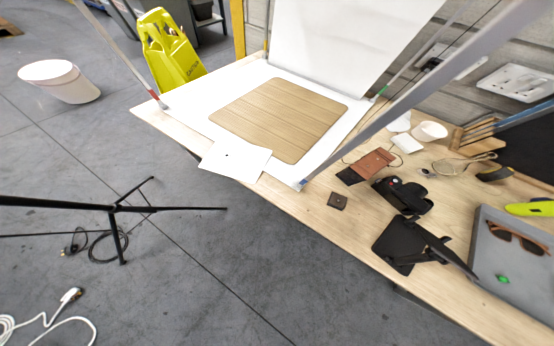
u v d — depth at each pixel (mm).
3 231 985
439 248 330
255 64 870
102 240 995
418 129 650
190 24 2024
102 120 1494
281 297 909
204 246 1015
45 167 1218
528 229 483
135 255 966
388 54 576
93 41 2214
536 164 548
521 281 417
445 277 414
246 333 824
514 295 400
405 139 634
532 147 520
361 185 537
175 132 602
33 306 824
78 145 1337
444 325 893
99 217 1062
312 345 818
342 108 719
